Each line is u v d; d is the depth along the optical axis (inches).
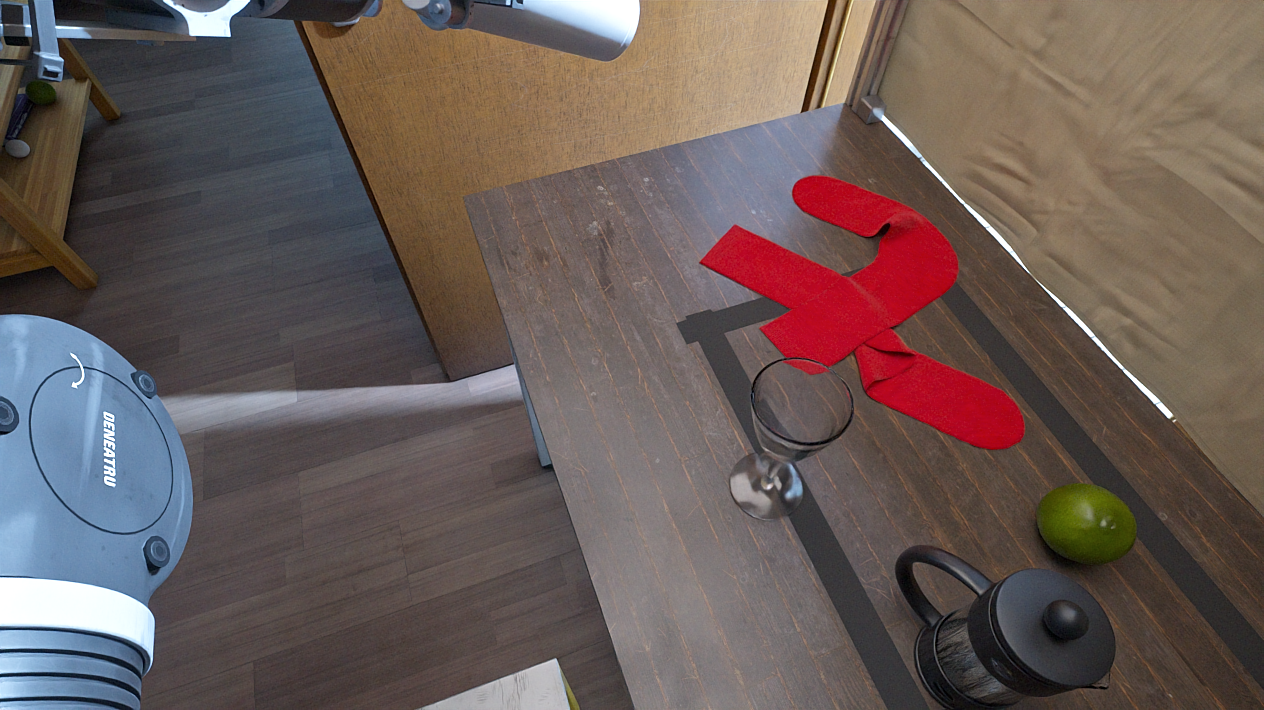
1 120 62.16
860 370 28.16
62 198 70.92
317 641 50.94
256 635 51.23
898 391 27.78
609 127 46.83
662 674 21.75
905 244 32.60
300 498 57.63
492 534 55.66
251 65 95.60
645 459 26.18
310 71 94.63
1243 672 21.65
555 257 32.41
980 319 30.02
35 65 7.26
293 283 71.76
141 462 9.31
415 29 37.11
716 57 45.25
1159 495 25.16
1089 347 29.10
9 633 6.69
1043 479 25.57
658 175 35.79
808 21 45.47
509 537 55.50
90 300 70.62
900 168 35.96
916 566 23.70
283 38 99.63
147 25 8.63
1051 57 27.47
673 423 27.09
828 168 36.01
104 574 8.04
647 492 25.39
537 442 54.56
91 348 9.33
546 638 50.94
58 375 8.42
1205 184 23.48
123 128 87.45
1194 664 21.80
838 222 33.52
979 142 32.31
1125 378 28.17
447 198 46.94
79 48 98.50
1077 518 22.04
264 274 72.55
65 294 71.13
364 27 36.12
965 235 33.05
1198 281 24.54
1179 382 26.48
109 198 79.72
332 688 49.07
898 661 21.91
